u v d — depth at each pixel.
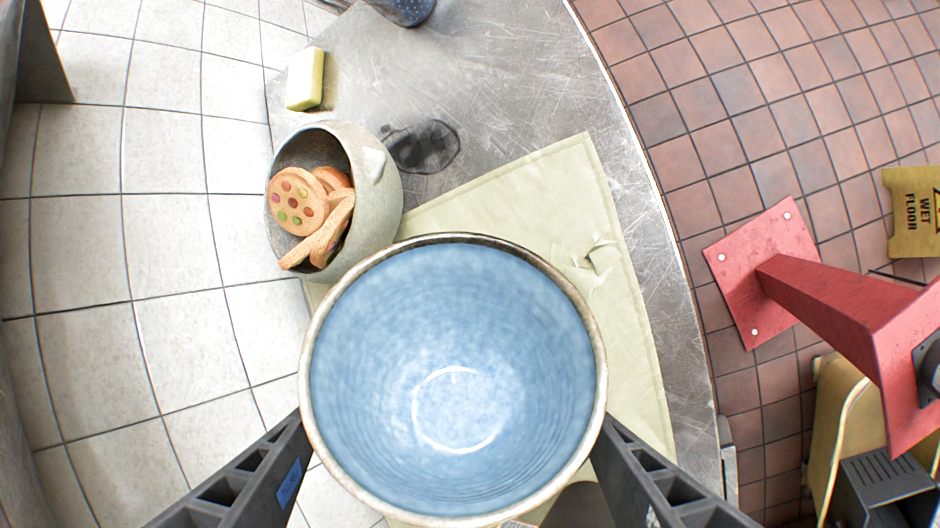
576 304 0.108
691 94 1.064
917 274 0.667
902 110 0.629
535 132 0.429
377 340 0.140
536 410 0.143
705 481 0.357
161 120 0.472
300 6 0.833
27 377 0.226
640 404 0.395
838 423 0.615
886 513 0.461
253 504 0.063
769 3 0.843
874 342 0.232
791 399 0.962
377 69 0.531
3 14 0.105
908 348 0.205
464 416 0.158
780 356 0.989
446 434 0.154
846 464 0.624
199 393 0.438
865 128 0.740
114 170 0.392
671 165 1.132
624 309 0.399
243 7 0.661
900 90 0.618
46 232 0.287
